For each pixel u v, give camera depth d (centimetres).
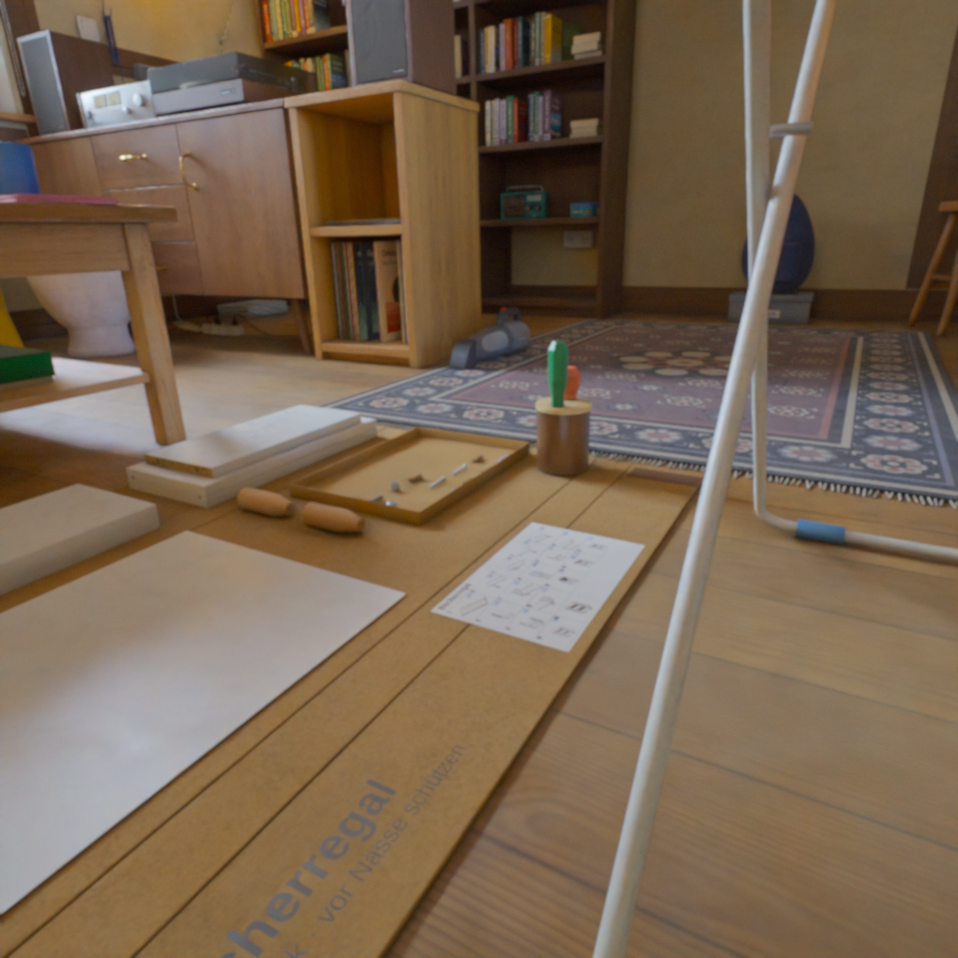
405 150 183.7
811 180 275.7
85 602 74.5
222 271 232.5
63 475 118.2
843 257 278.6
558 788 49.1
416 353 202.9
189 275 241.3
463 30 326.1
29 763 51.7
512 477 110.0
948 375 177.3
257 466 108.0
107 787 49.2
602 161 285.6
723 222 296.7
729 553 83.8
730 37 274.3
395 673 61.5
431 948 38.4
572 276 338.5
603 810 47.2
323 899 40.7
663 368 192.3
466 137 209.1
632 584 76.3
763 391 64.8
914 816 46.2
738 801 47.6
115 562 84.2
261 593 75.4
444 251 207.9
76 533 84.3
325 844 44.4
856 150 265.3
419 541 87.8
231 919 39.7
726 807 47.2
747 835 45.0
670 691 35.3
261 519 96.0
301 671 61.7
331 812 46.8
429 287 203.7
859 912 39.9
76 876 42.7
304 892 41.2
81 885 42.1
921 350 208.8
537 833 45.5
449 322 216.6
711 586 76.2
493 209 333.8
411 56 179.6
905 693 58.2
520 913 40.2
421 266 198.4
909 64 249.6
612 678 61.0
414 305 198.3
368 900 40.6
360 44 185.9
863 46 254.5
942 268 263.4
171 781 49.8
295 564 81.9
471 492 104.0
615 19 268.9
